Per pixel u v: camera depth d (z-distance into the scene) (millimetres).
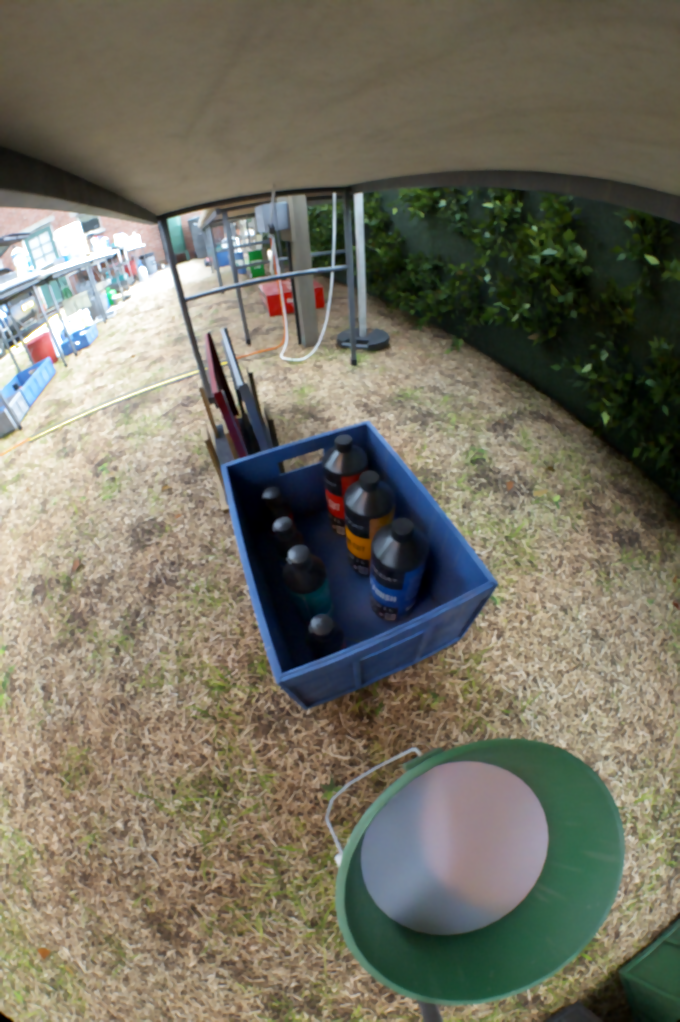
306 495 718
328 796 401
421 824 278
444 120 180
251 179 492
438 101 138
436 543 525
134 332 2149
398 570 454
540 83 78
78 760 402
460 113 156
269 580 657
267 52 70
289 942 230
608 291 649
